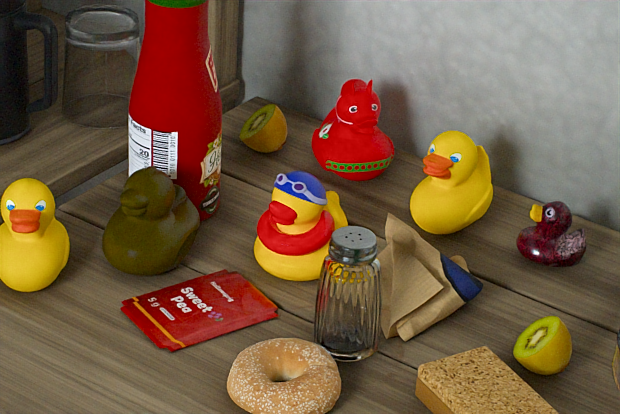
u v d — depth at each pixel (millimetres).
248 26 1704
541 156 1556
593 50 1480
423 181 1501
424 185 1491
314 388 1255
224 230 1489
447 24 1560
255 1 1686
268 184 1562
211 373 1307
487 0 1525
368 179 1564
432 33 1574
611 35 1464
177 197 1440
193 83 1429
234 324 1360
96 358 1323
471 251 1480
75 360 1339
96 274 1417
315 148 1574
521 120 1554
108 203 1519
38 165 1549
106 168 1586
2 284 1397
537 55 1516
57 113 1638
